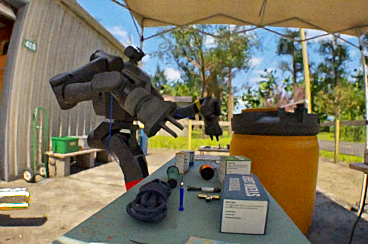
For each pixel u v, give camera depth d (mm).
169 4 2265
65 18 3889
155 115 570
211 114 1164
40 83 3414
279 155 1606
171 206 602
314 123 1640
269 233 414
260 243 375
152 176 980
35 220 1671
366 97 1944
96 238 378
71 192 2687
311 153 1606
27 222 1589
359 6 1696
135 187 782
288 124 1605
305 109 1690
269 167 1634
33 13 2968
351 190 2661
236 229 426
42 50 3384
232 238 406
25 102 3064
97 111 1079
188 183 877
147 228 450
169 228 456
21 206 1409
